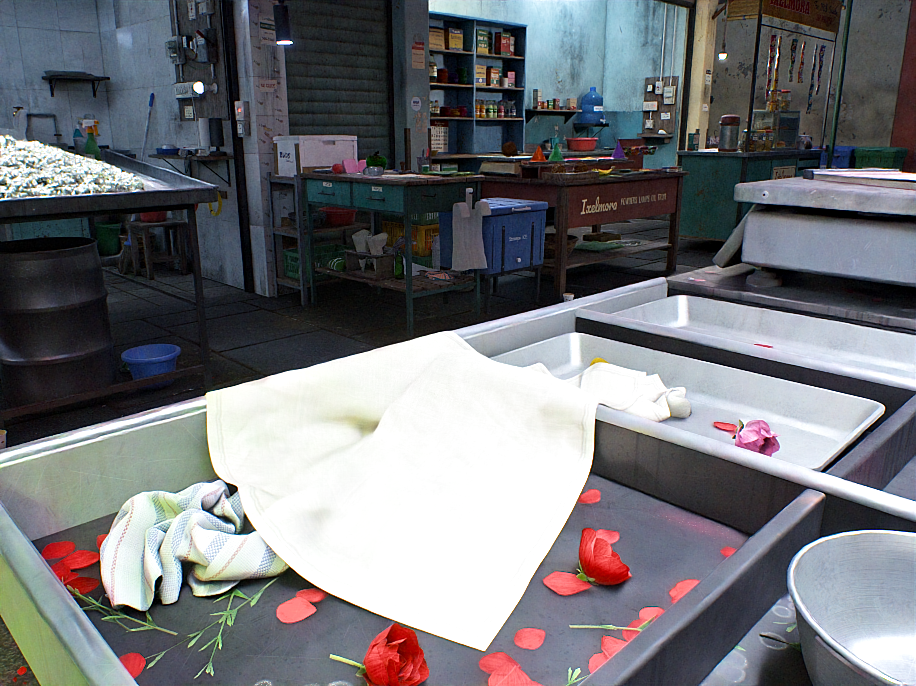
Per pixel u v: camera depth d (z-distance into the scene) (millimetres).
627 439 513
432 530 429
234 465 497
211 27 4531
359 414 584
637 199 5075
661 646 296
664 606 392
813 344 806
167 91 5165
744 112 10220
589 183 4575
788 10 6034
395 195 3668
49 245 2965
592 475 540
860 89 9122
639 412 619
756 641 364
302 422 568
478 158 4923
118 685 253
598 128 8930
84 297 2753
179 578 394
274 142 4435
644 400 639
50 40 5608
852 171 964
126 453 485
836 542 356
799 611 303
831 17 6678
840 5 6770
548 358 757
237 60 4408
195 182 2946
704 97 8040
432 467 532
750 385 659
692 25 7886
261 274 4702
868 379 606
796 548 397
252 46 4283
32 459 444
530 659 353
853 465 453
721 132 6185
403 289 3813
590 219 4732
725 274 984
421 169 4172
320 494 443
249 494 431
